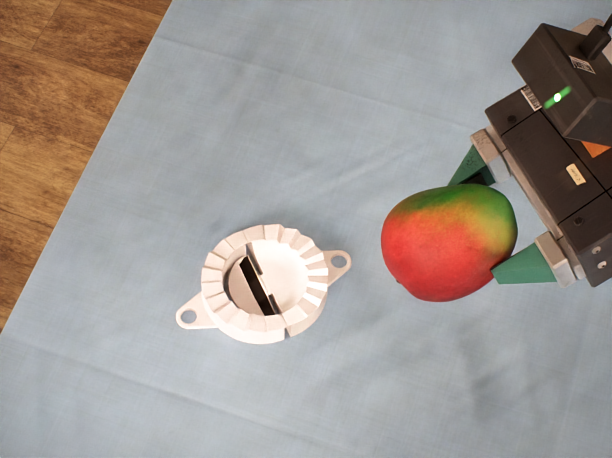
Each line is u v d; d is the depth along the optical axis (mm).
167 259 1060
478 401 1005
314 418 993
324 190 1099
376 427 991
